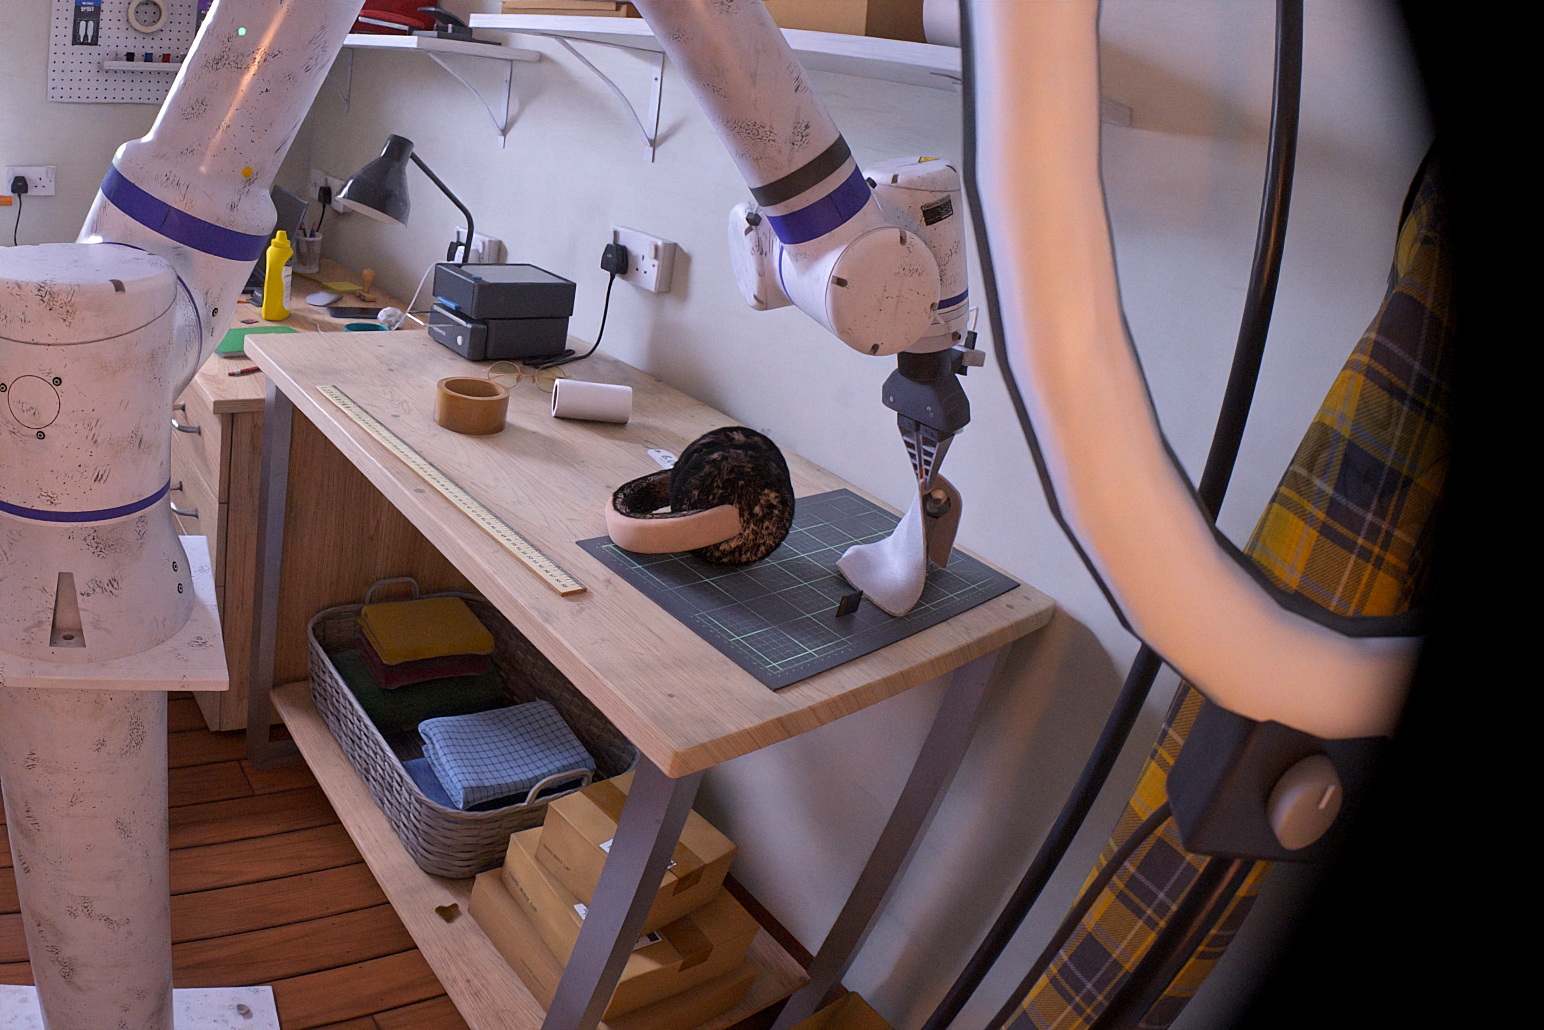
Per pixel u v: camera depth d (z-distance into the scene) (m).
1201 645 0.152
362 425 1.304
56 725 0.776
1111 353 0.156
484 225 2.176
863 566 0.971
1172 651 0.157
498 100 2.092
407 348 1.678
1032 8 0.149
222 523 1.813
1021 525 0.982
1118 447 0.157
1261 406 0.672
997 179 0.165
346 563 1.930
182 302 0.829
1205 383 0.742
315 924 1.496
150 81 2.880
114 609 0.742
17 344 0.685
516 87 2.023
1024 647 0.963
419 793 1.347
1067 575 0.912
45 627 0.727
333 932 1.481
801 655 0.816
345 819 1.498
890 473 1.186
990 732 0.996
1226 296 0.713
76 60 2.786
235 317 2.248
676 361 1.607
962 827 1.013
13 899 1.467
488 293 1.595
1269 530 0.295
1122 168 0.830
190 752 1.922
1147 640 0.166
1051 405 0.166
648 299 1.670
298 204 2.485
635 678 0.788
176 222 0.845
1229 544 0.159
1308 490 0.276
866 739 1.196
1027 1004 0.367
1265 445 0.666
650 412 1.454
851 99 1.216
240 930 1.470
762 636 0.849
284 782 1.859
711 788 1.497
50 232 2.934
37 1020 1.214
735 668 0.802
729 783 1.457
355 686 1.697
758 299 0.850
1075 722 0.875
